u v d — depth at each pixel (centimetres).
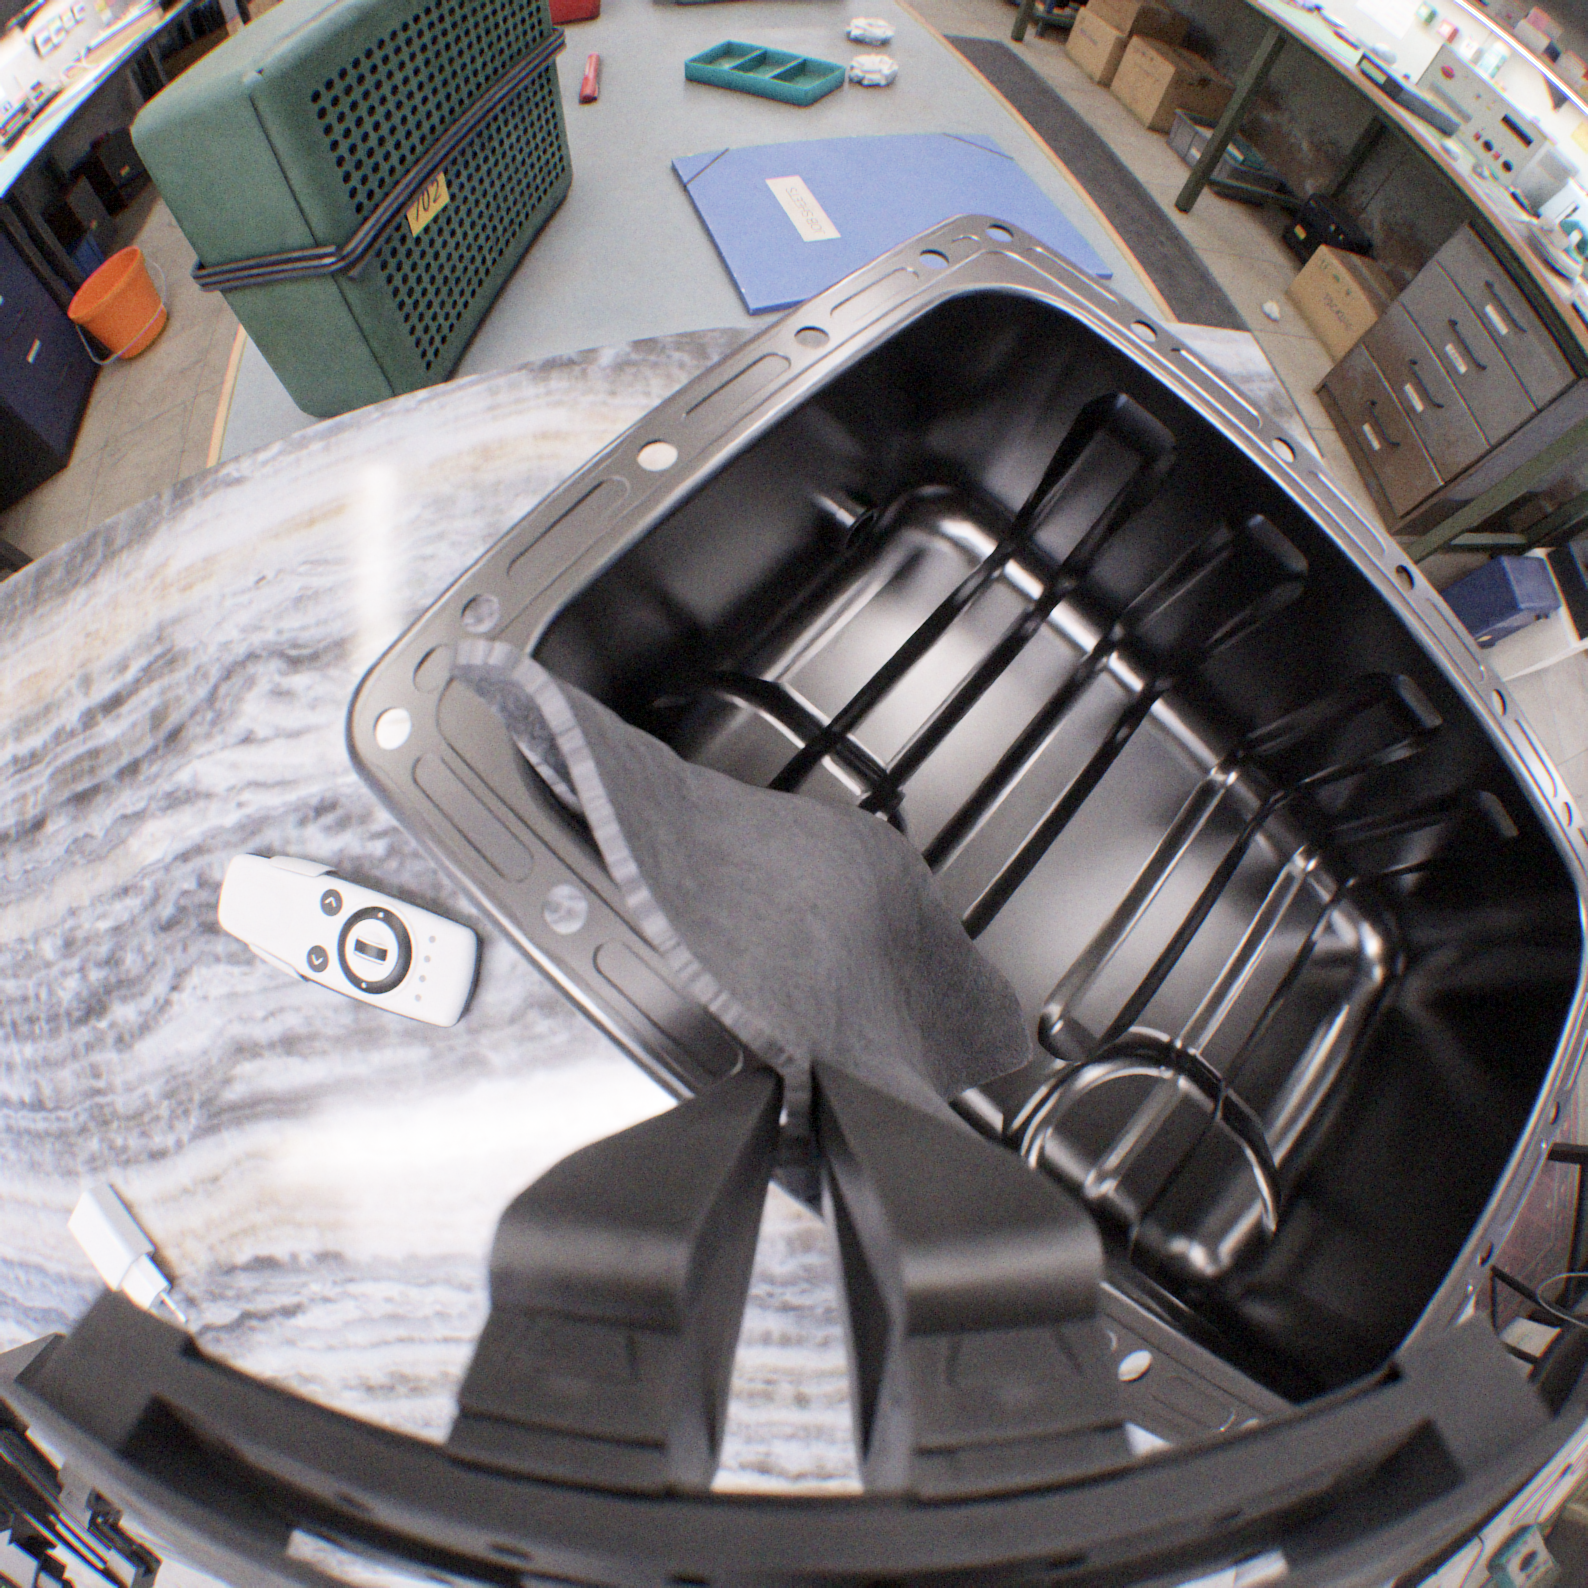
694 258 49.2
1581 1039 16.4
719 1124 9.6
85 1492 10.0
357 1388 22.8
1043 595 30.7
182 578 29.2
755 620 28.4
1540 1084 16.2
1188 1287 24.1
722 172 50.8
